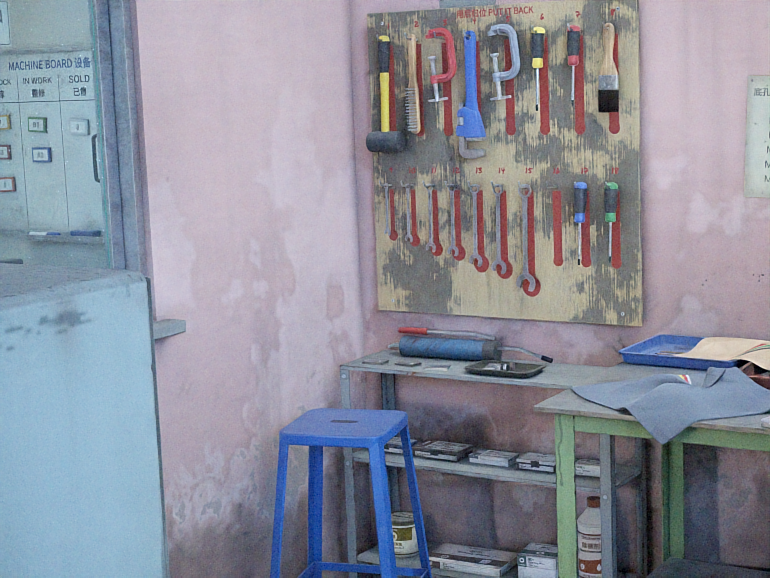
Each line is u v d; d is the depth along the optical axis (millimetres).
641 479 3698
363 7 3980
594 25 3588
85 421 523
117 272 542
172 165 3383
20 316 493
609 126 3605
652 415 2854
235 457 3644
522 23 3691
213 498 3574
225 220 3566
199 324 3496
